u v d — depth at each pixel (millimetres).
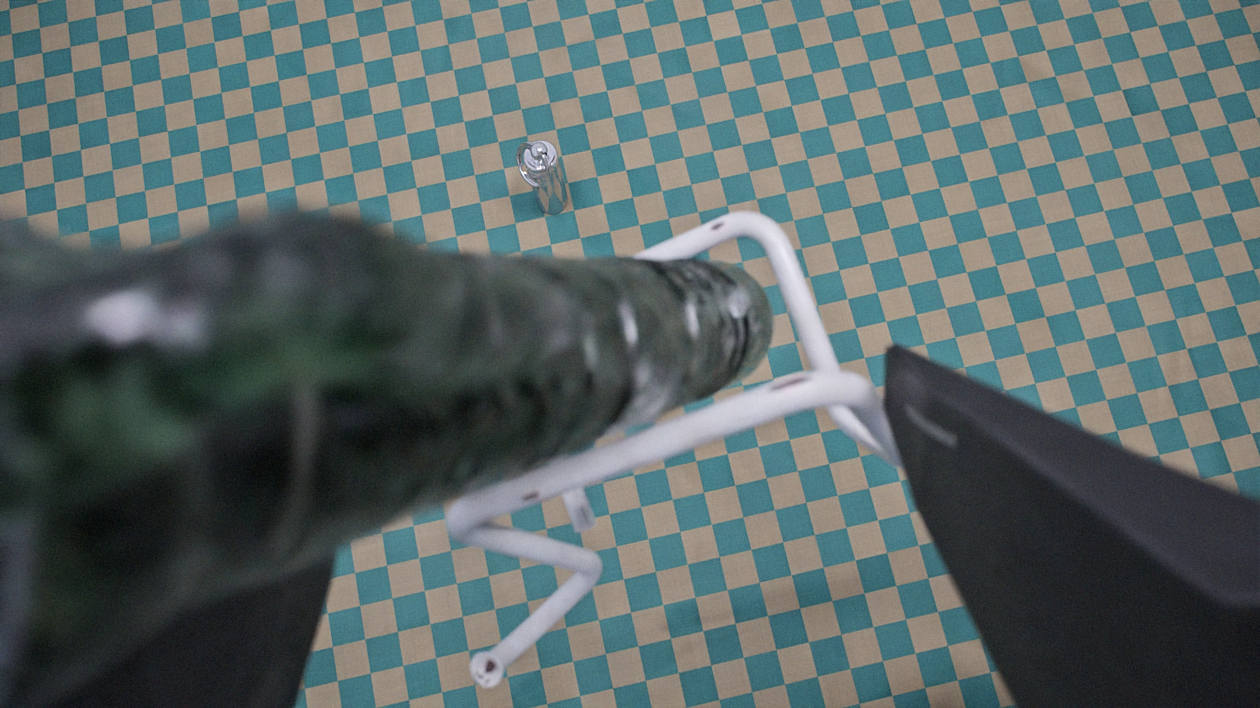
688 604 405
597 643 402
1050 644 83
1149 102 452
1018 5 465
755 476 417
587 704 397
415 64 465
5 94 466
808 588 405
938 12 465
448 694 399
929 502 103
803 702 395
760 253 440
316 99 462
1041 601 83
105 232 448
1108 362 425
